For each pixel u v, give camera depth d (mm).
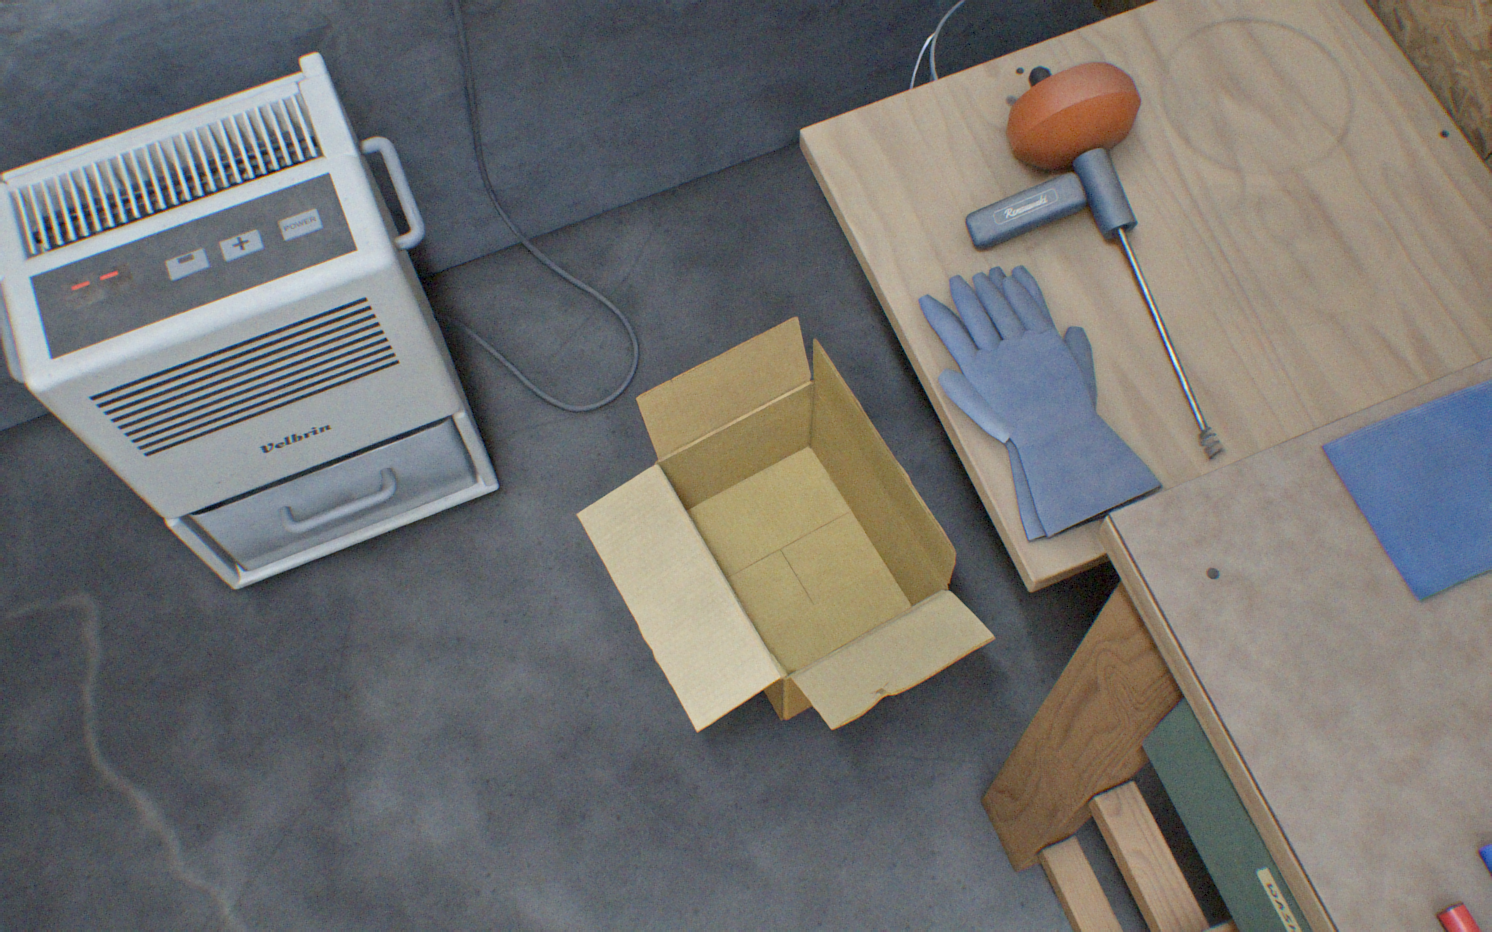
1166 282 1397
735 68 1894
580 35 1727
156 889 1721
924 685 1793
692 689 1627
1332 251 1405
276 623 1843
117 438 1448
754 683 1609
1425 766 870
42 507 1911
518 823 1740
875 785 1748
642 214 2060
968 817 1731
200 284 1362
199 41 1512
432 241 1960
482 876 1718
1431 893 843
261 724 1794
